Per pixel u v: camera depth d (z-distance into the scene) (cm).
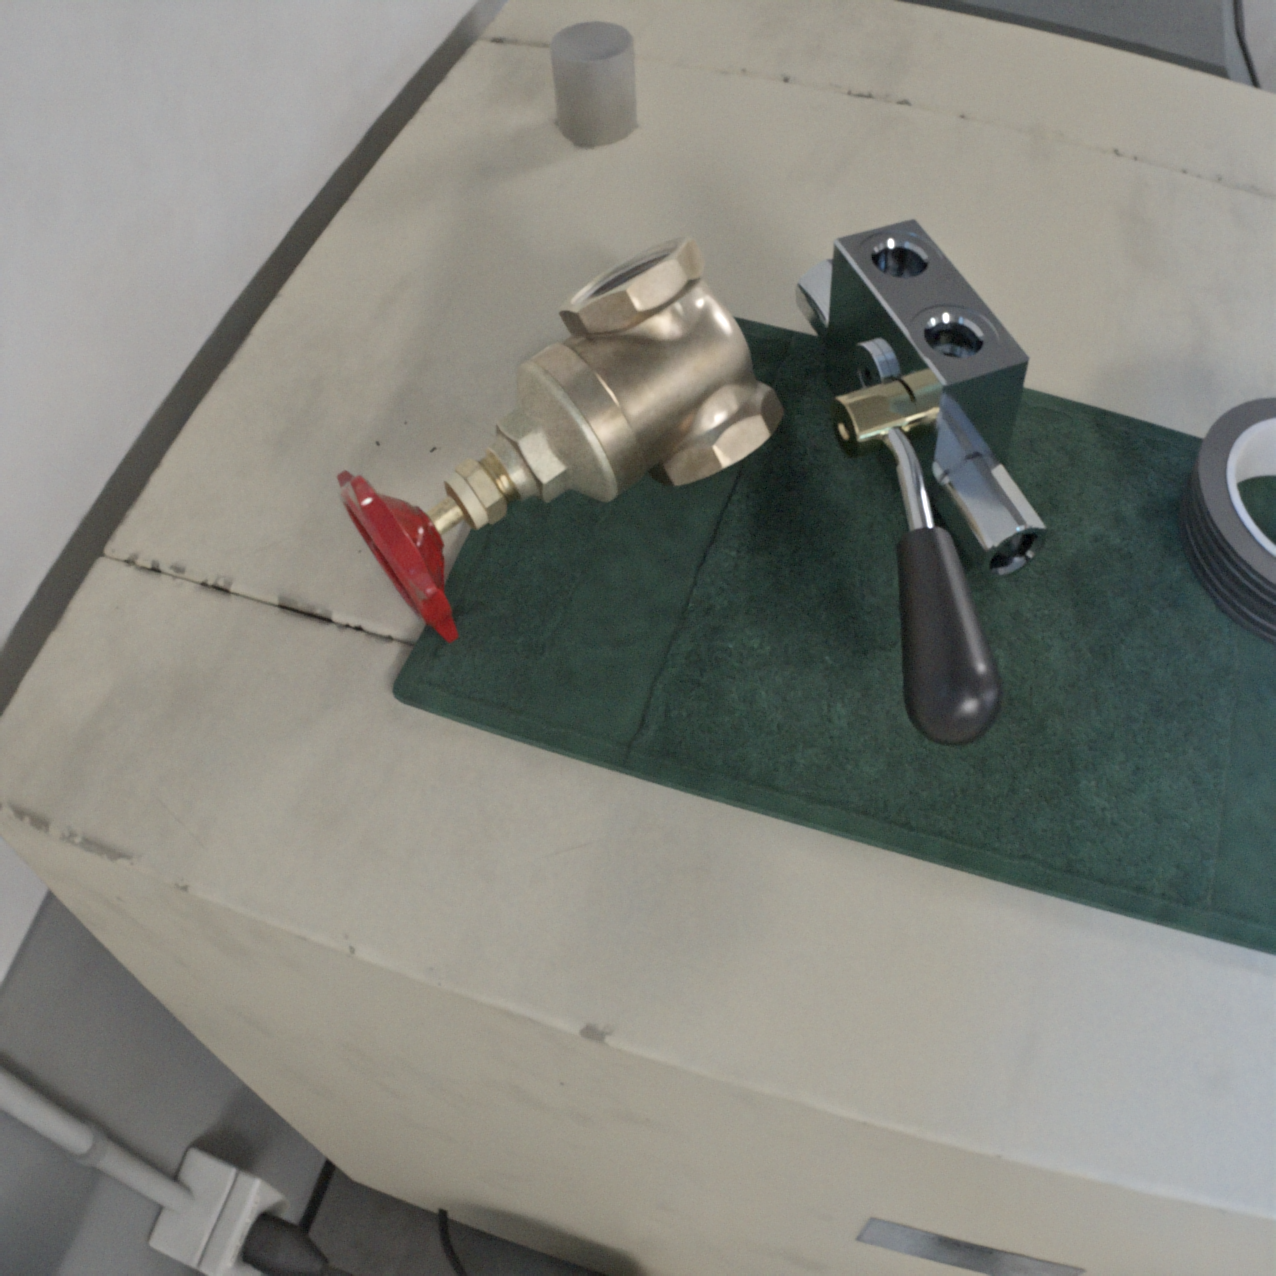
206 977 52.6
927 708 38.5
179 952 50.7
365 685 46.1
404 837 42.8
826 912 40.7
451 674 45.7
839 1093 37.5
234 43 54.9
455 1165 70.2
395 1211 98.2
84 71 45.9
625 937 40.6
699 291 44.9
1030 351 53.5
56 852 45.5
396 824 43.1
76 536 54.7
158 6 48.8
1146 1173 35.3
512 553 48.4
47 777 44.6
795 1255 59.8
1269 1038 37.2
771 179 60.5
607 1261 84.5
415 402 53.4
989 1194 40.0
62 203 47.4
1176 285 55.7
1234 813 41.1
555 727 44.3
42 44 43.0
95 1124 63.2
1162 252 57.0
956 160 61.0
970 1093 37.2
